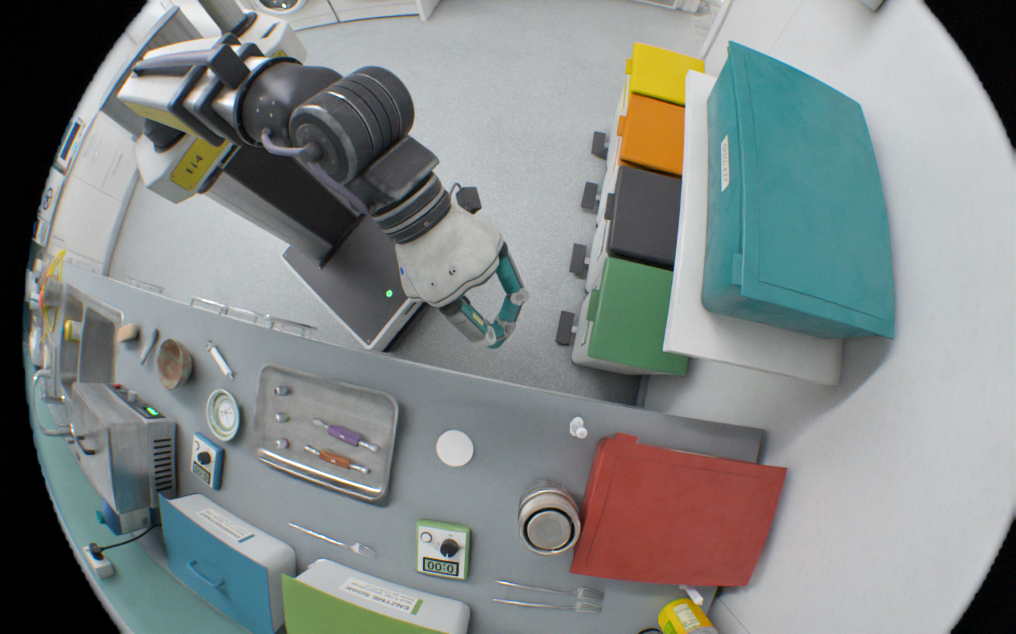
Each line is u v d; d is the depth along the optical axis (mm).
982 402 169
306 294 1515
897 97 280
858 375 390
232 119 224
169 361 562
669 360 928
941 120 202
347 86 200
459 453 569
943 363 240
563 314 1461
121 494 360
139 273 1537
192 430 571
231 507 556
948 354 233
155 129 307
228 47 168
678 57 1034
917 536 208
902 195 314
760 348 430
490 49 1653
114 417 393
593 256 1366
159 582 402
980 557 85
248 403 579
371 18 1704
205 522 466
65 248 937
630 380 1479
